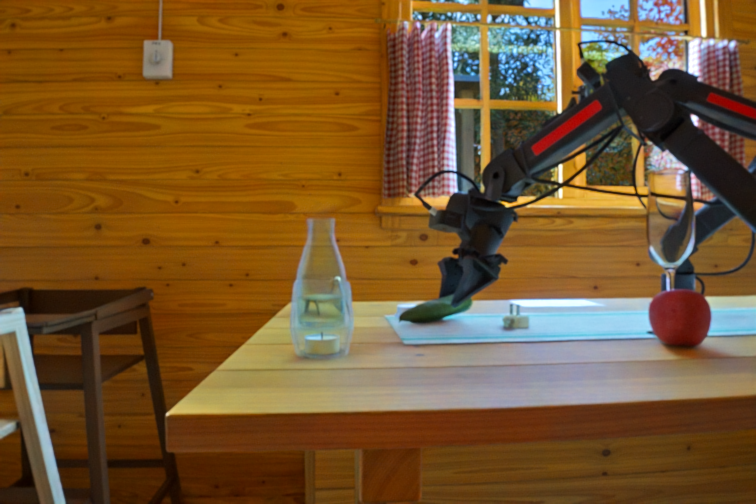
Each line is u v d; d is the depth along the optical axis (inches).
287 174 65.30
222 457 64.73
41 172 63.06
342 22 65.78
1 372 33.61
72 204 63.36
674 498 48.20
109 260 63.71
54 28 63.13
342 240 65.81
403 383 16.64
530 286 67.58
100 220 63.62
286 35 65.27
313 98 65.53
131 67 63.86
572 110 30.37
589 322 30.51
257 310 65.05
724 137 65.33
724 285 69.62
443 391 15.63
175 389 64.31
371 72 66.06
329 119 65.68
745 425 14.45
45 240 63.11
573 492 47.44
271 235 65.17
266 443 13.46
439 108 65.57
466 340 24.55
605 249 68.32
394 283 66.29
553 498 47.30
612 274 68.40
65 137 63.28
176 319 64.32
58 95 63.20
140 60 63.94
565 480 47.38
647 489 47.99
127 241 63.87
